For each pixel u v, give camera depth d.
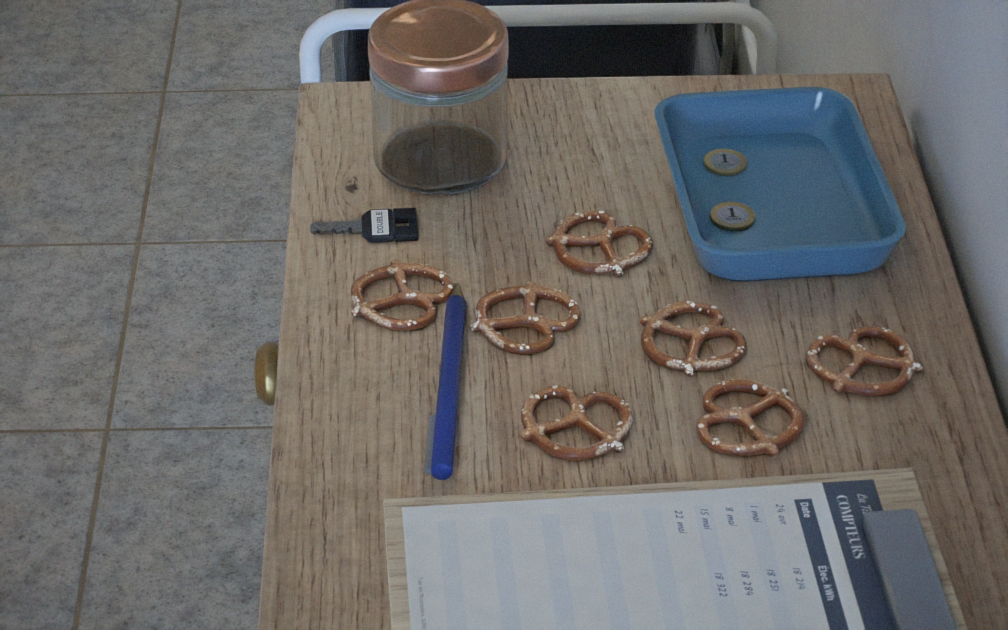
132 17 3.018
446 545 0.948
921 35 1.247
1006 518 0.964
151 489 2.243
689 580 0.929
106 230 2.612
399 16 1.159
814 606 0.916
